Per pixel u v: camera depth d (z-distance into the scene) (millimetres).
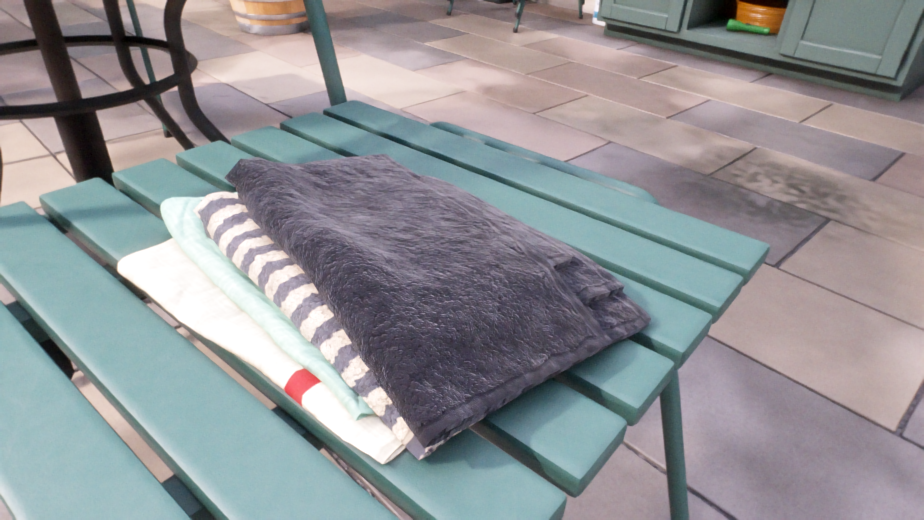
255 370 288
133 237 382
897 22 1982
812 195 1491
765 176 1577
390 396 248
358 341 260
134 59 2296
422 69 2299
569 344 286
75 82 985
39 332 344
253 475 238
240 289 316
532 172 481
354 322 263
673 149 1711
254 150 507
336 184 363
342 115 577
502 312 283
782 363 974
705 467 799
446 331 265
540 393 280
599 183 496
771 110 2020
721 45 2433
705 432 849
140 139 1657
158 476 763
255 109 1881
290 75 2186
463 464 245
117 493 229
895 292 1151
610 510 742
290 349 280
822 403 903
